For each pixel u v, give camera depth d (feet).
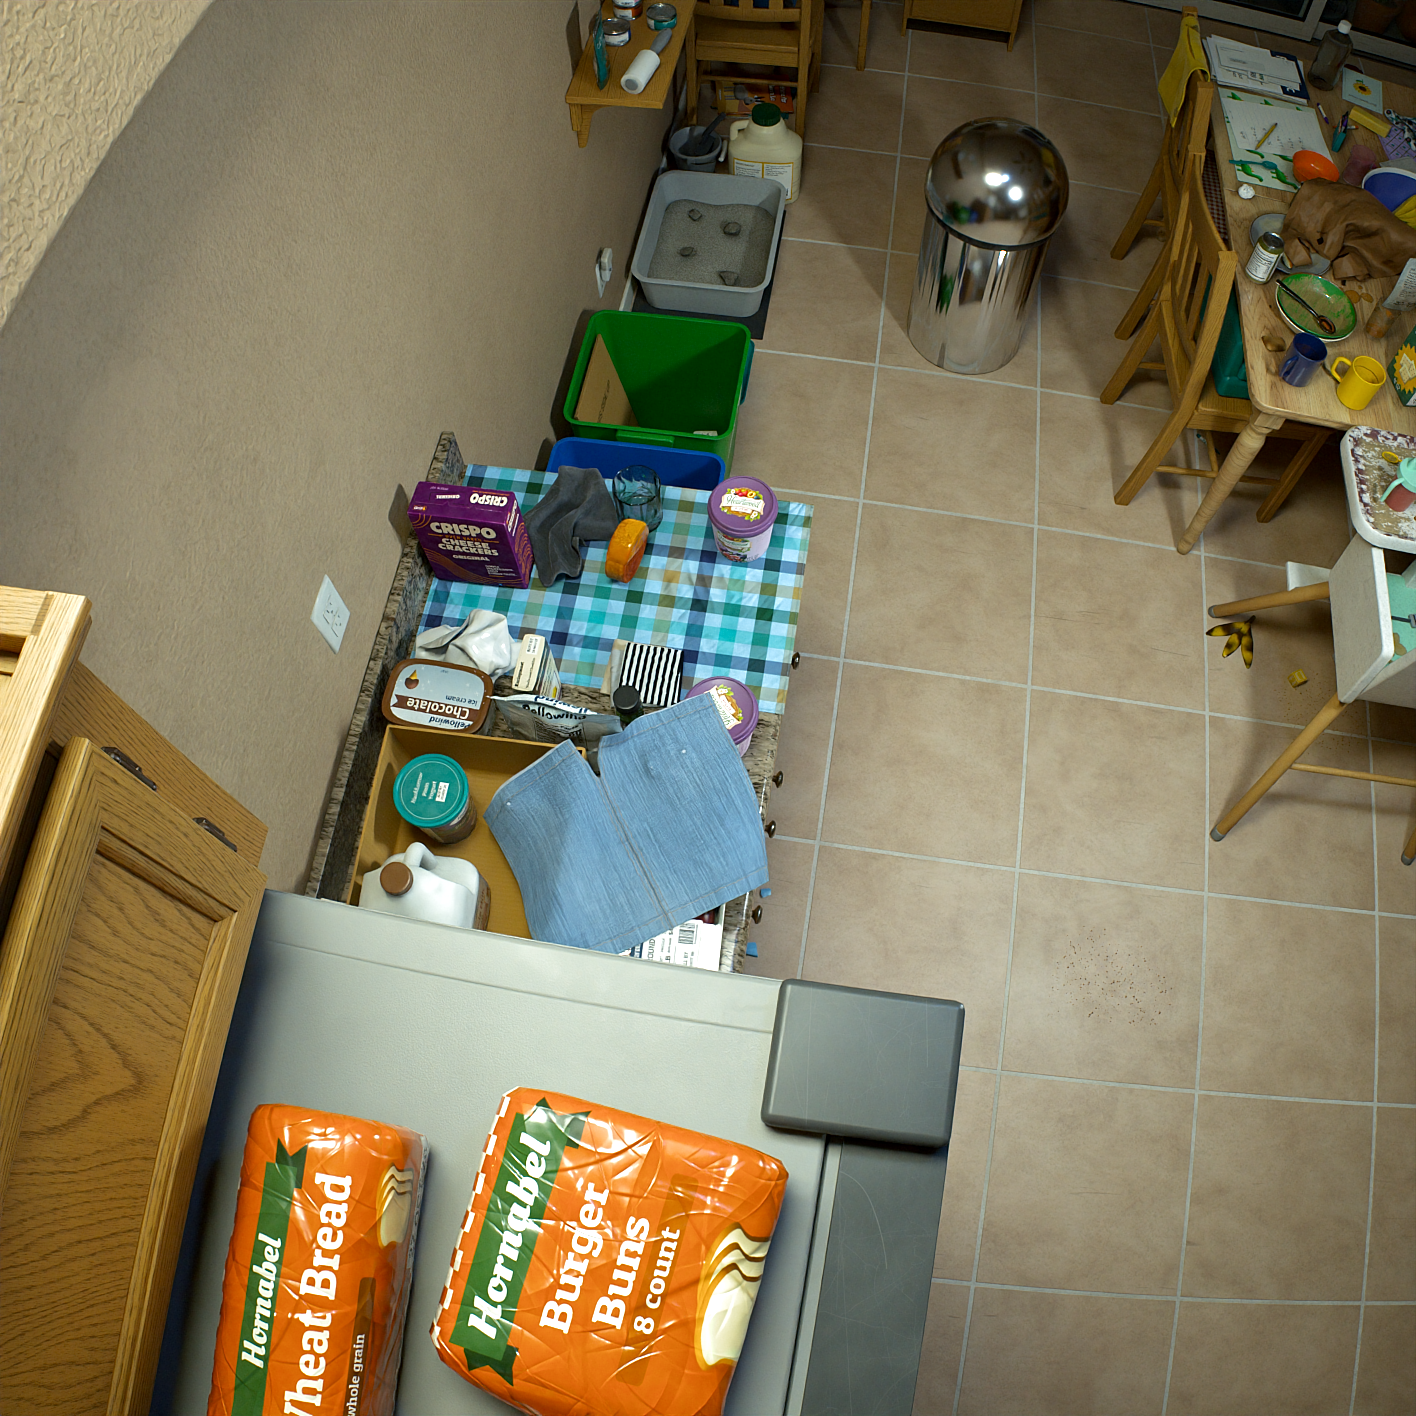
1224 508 10.046
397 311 5.447
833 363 10.714
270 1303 2.102
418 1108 2.661
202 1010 2.304
